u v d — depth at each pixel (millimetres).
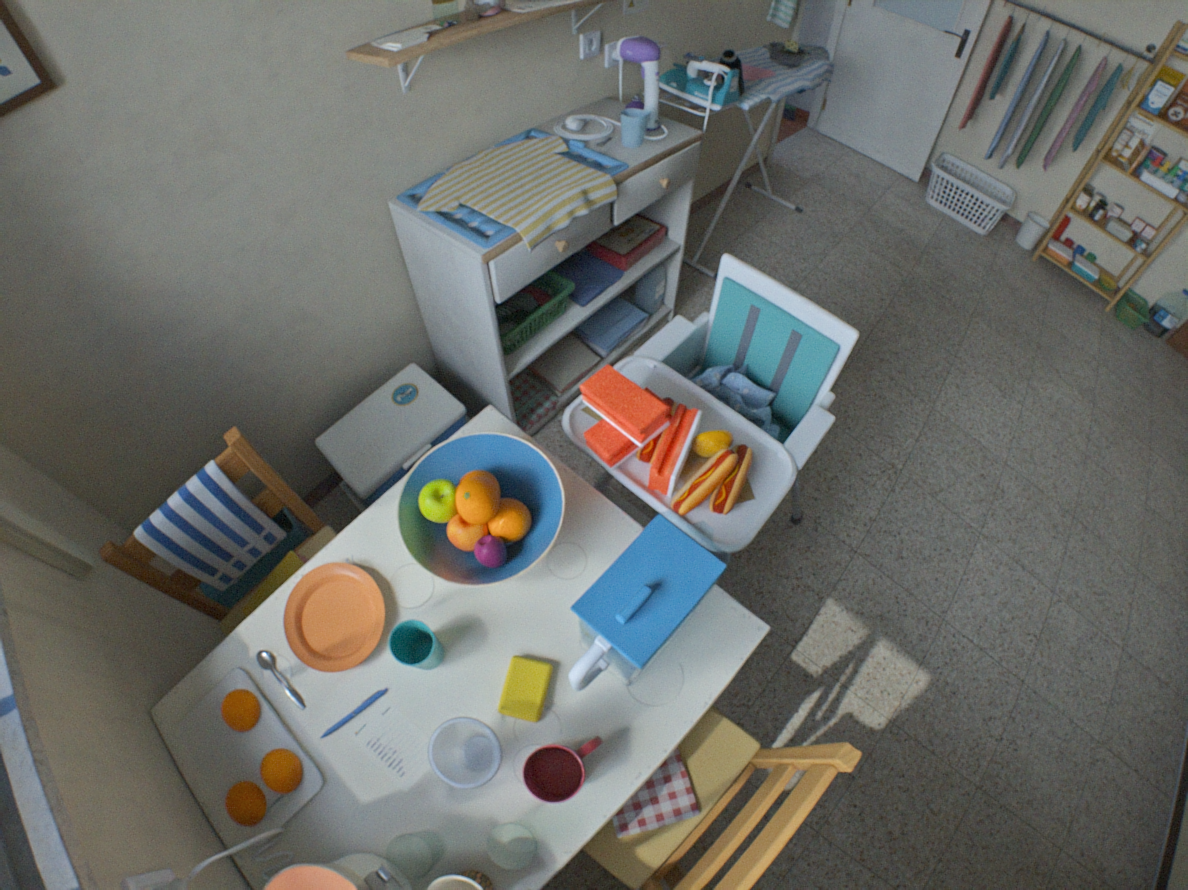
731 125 2350
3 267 626
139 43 611
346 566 840
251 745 673
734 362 1201
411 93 1118
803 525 1682
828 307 2237
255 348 1221
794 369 1081
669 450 926
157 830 501
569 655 786
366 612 814
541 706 726
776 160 2973
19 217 610
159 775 596
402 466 1463
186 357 1065
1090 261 2385
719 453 939
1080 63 1848
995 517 1661
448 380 1861
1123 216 2143
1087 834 1028
